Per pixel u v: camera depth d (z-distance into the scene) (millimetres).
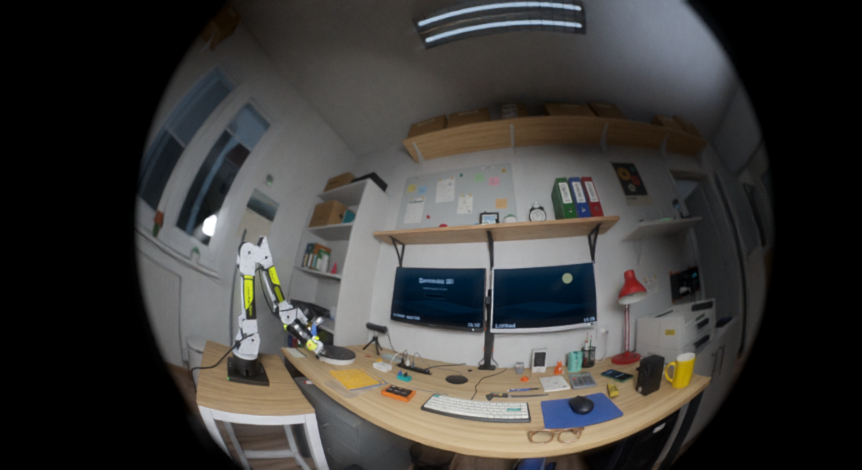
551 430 195
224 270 550
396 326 1060
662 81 551
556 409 306
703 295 378
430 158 1583
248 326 234
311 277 1347
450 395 475
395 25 746
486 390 517
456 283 925
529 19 629
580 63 854
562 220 823
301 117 1209
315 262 1236
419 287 972
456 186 1362
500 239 1071
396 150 1836
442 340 952
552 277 793
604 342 662
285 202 1168
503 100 1364
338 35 707
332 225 1196
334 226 1182
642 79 681
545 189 1154
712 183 516
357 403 314
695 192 815
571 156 1196
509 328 757
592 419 197
